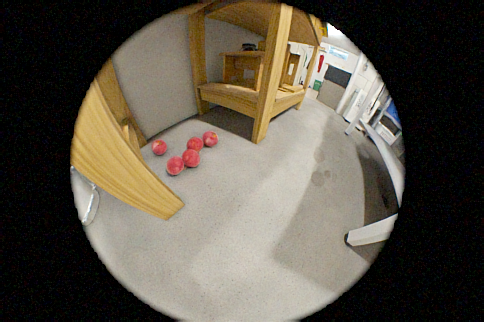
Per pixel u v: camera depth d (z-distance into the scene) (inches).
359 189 14.75
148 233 9.40
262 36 21.14
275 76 11.50
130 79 10.37
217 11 7.42
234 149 19.65
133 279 4.75
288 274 7.63
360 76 25.11
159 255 8.03
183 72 17.97
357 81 28.51
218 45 18.08
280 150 20.28
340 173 17.41
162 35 8.48
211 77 24.33
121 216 9.66
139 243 8.22
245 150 19.64
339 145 24.42
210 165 17.04
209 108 31.32
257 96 15.42
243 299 5.89
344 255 7.64
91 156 2.42
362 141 30.80
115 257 5.57
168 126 24.07
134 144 10.07
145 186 6.53
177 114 24.18
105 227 7.56
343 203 13.08
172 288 5.74
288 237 10.62
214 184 14.96
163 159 17.28
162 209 9.39
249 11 7.48
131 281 4.43
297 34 13.21
